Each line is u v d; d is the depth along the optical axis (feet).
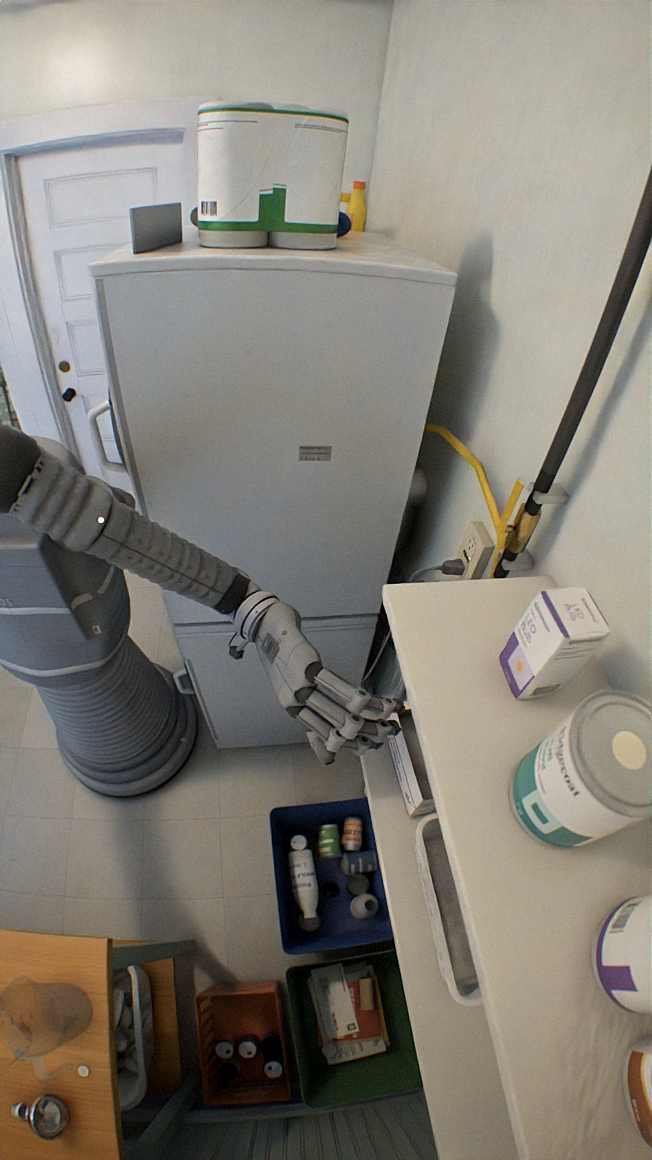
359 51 3.316
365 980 3.611
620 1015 0.770
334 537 3.152
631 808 0.864
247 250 1.872
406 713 2.452
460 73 2.042
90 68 2.892
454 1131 1.074
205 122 1.457
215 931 4.077
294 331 2.059
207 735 5.794
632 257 1.081
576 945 0.923
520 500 2.196
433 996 1.538
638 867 1.077
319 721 2.025
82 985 1.688
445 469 3.138
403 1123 2.046
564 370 1.737
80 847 4.442
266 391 2.276
